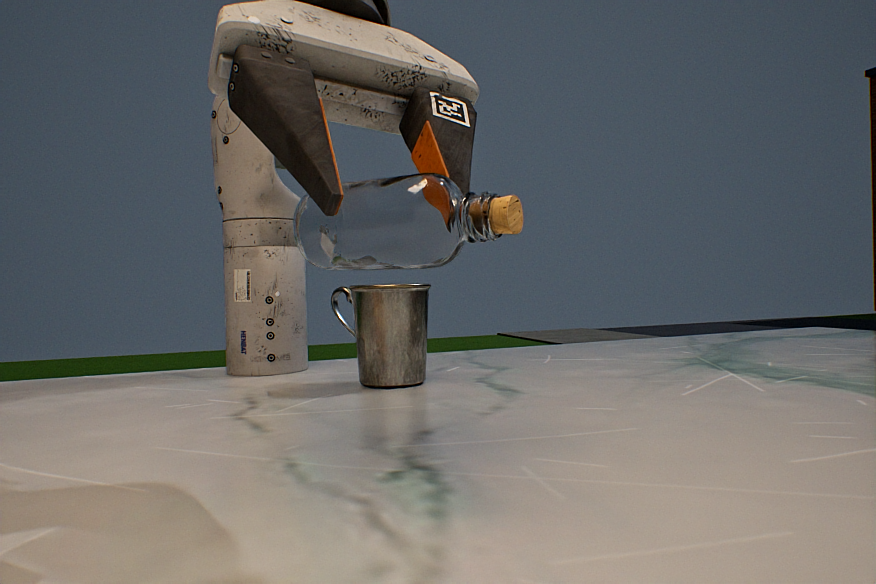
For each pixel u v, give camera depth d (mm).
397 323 561
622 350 819
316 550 225
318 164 248
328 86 306
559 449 350
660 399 485
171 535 241
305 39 293
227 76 288
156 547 230
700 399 481
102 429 428
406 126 327
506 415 442
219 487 298
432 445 366
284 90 268
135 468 333
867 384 527
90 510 271
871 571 198
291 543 231
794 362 668
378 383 566
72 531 247
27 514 267
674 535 230
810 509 251
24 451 373
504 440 373
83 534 244
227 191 676
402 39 337
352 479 305
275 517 258
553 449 351
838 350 761
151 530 247
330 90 308
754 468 307
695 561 208
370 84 319
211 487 298
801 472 298
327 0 326
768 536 227
